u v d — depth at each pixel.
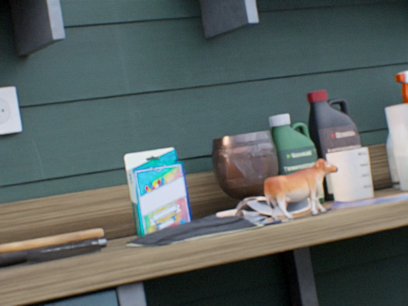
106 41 2.322
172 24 2.404
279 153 2.332
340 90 2.601
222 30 2.379
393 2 2.707
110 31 2.330
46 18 2.095
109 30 2.329
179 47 2.404
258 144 2.263
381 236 2.612
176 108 2.386
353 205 2.000
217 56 2.447
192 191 2.374
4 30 2.213
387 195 2.221
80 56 2.289
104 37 2.321
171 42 2.396
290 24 2.552
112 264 1.619
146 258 1.646
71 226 2.232
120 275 1.623
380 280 2.600
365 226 1.845
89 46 2.302
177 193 1.966
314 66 2.568
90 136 2.281
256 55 2.496
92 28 2.311
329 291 2.528
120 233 2.283
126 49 2.342
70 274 1.586
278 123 2.340
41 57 2.248
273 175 2.281
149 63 2.364
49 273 1.571
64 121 2.258
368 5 2.669
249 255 1.732
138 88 2.343
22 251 1.850
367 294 2.577
